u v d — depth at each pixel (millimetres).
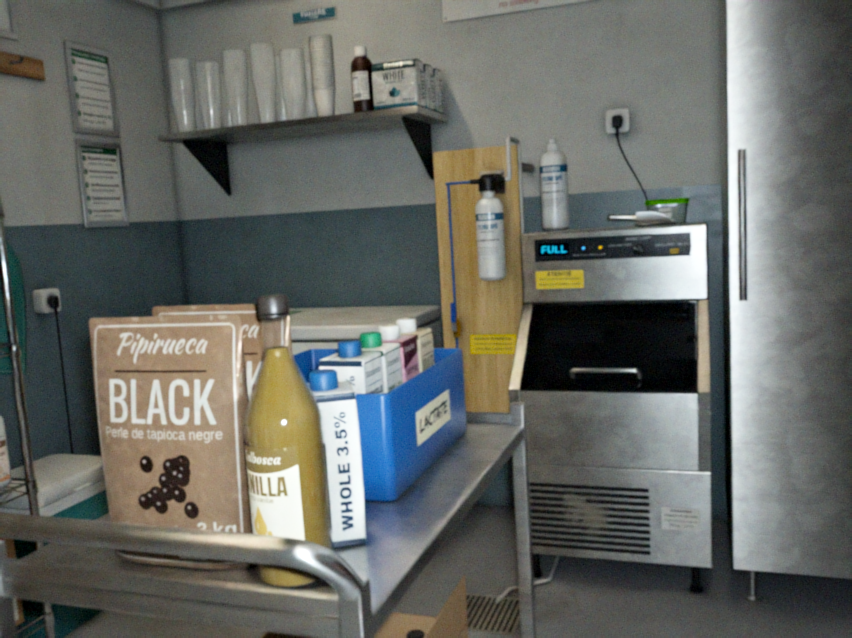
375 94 2847
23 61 2761
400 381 1215
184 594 821
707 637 2184
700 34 2783
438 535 959
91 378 3066
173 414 877
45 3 2878
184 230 3593
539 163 3028
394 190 3236
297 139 3347
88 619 2493
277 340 964
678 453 2356
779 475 2205
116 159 3214
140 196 3350
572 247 2633
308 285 3424
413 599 2505
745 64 2093
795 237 2110
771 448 2202
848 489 2151
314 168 3340
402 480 1092
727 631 2208
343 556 905
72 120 2993
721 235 2850
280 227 3431
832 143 2051
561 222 2735
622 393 2387
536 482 2514
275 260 3461
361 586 739
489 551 2830
